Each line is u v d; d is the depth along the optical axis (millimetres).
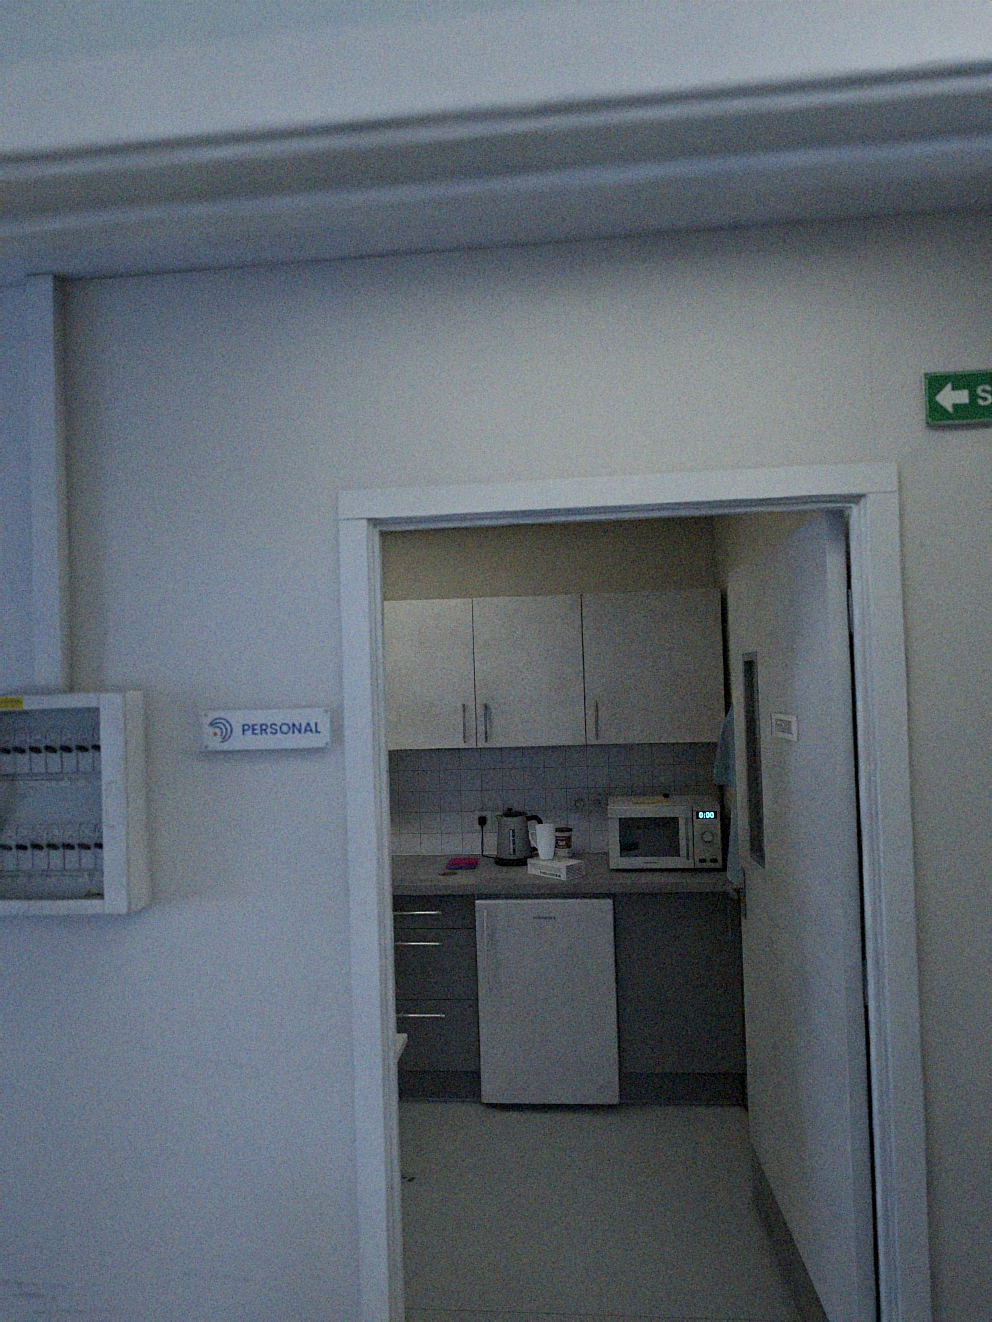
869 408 1720
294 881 1811
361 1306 1770
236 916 1821
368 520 1808
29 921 1863
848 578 1989
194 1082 1824
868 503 1705
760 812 2462
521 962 3378
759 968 2553
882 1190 1700
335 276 1825
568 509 1771
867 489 1705
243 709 1827
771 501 1733
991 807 1686
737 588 2680
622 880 3384
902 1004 1683
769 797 2364
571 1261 2499
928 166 581
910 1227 1674
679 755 3940
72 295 1878
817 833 1938
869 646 1711
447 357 1800
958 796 1692
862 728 1720
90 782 1760
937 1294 1680
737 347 1746
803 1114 2130
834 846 1822
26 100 565
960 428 1703
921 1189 1674
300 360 1829
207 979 1825
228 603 1834
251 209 608
